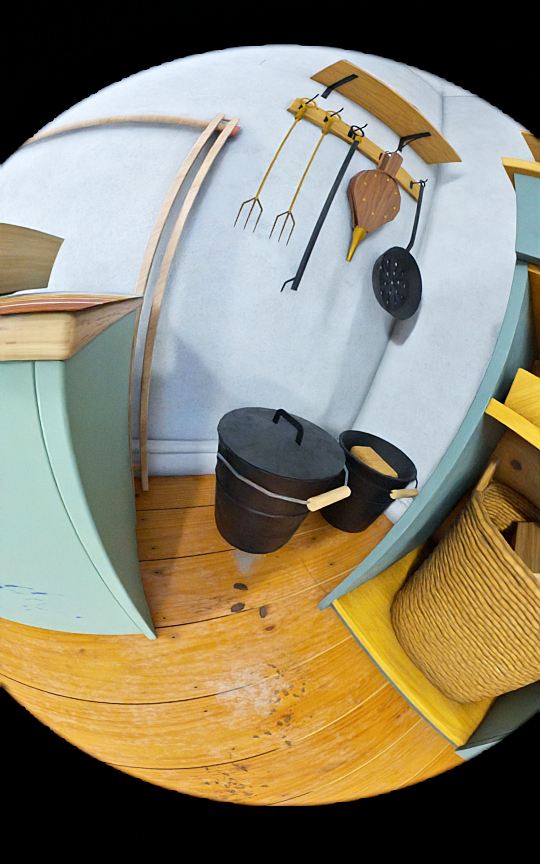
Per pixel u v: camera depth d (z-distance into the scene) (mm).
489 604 166
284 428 480
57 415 69
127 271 343
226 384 592
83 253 268
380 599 378
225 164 281
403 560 489
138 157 184
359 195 382
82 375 90
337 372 741
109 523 149
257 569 465
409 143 306
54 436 72
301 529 613
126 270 341
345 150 322
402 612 308
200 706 161
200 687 197
